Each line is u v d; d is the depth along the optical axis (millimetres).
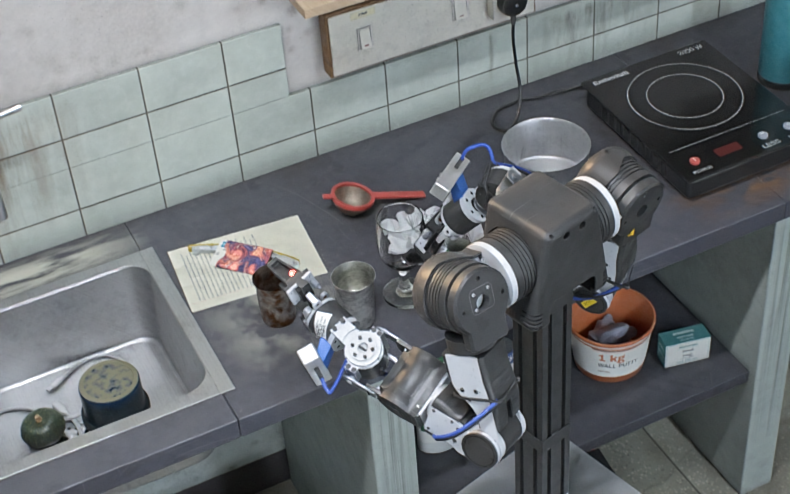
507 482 2646
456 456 2847
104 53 2479
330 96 2730
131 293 2619
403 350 2150
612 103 2758
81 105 2501
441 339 2405
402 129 2844
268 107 2680
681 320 3092
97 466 2241
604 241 2090
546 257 1984
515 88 2925
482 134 2817
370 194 2651
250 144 2709
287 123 2720
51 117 2488
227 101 2632
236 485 3233
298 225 2643
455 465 2830
